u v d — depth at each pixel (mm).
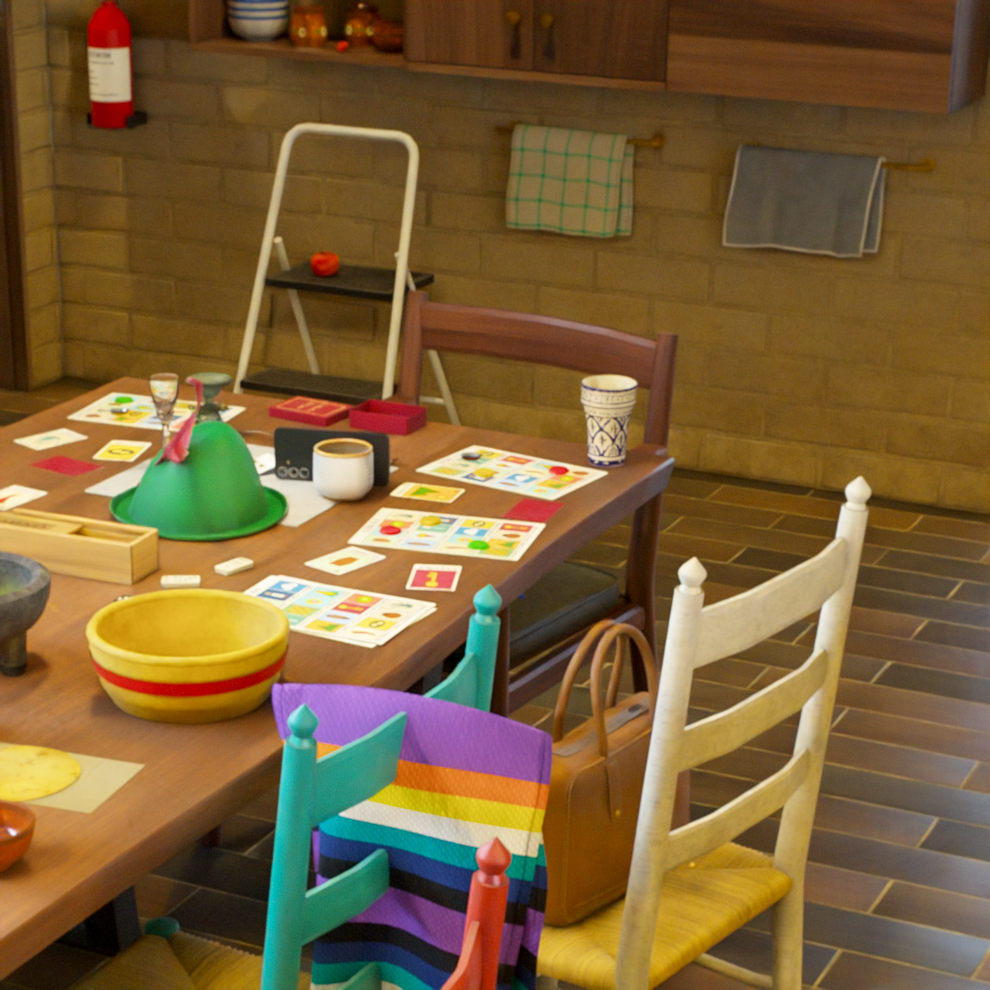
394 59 5805
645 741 2990
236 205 6456
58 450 3658
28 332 6685
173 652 2870
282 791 2268
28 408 6596
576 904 2935
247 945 3847
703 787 4404
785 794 2951
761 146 5706
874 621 5178
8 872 2383
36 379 6768
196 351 6662
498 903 1999
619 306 6074
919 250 5696
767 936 3889
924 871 4104
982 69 5446
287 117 6298
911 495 5907
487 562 3218
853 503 2886
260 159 6375
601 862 2945
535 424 6287
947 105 5253
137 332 6725
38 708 2757
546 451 3674
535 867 2414
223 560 3216
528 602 3934
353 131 5917
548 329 4160
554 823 2894
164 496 3306
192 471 3289
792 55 5363
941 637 5096
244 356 6044
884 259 5740
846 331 5840
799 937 3133
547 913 2934
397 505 3432
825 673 2973
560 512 3410
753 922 3932
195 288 6595
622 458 3608
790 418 5976
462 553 3244
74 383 6828
